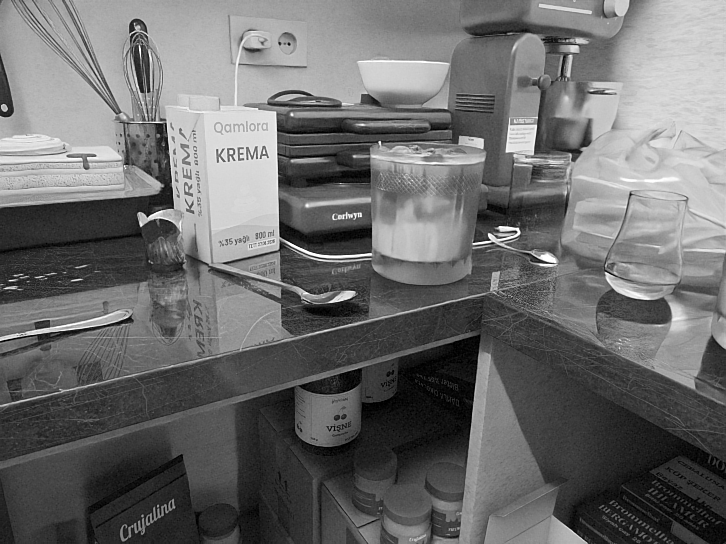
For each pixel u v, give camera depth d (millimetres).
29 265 585
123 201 672
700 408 373
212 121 554
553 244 718
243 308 489
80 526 1093
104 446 1071
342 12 1078
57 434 359
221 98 1003
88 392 362
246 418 1227
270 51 1018
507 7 795
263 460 1049
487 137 865
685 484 829
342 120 730
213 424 1186
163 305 491
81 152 705
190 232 615
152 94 831
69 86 874
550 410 665
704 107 897
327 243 695
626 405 422
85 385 361
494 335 535
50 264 590
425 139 815
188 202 603
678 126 937
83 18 858
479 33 874
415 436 963
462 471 754
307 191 718
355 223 699
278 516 1020
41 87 855
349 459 899
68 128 890
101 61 887
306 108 711
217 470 1226
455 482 733
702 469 863
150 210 843
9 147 650
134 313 473
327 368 462
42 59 846
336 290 538
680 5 906
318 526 890
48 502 1045
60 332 427
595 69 1052
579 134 895
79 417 363
